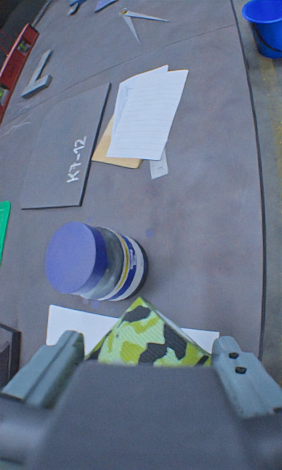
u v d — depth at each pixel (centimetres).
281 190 99.0
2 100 60.9
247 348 18.4
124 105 32.3
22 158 43.5
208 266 21.8
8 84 57.5
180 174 25.7
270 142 106.1
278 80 110.5
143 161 28.5
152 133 28.3
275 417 5.5
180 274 23.0
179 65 30.0
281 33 97.2
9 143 48.8
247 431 5.1
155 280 24.0
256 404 7.4
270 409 6.8
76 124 36.3
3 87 56.7
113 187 29.8
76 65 43.9
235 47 26.3
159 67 31.7
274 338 86.1
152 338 11.9
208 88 26.7
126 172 29.4
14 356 30.4
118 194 29.1
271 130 107.1
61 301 29.4
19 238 37.3
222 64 26.6
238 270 20.4
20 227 37.9
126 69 35.2
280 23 91.6
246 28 128.6
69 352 11.1
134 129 29.9
